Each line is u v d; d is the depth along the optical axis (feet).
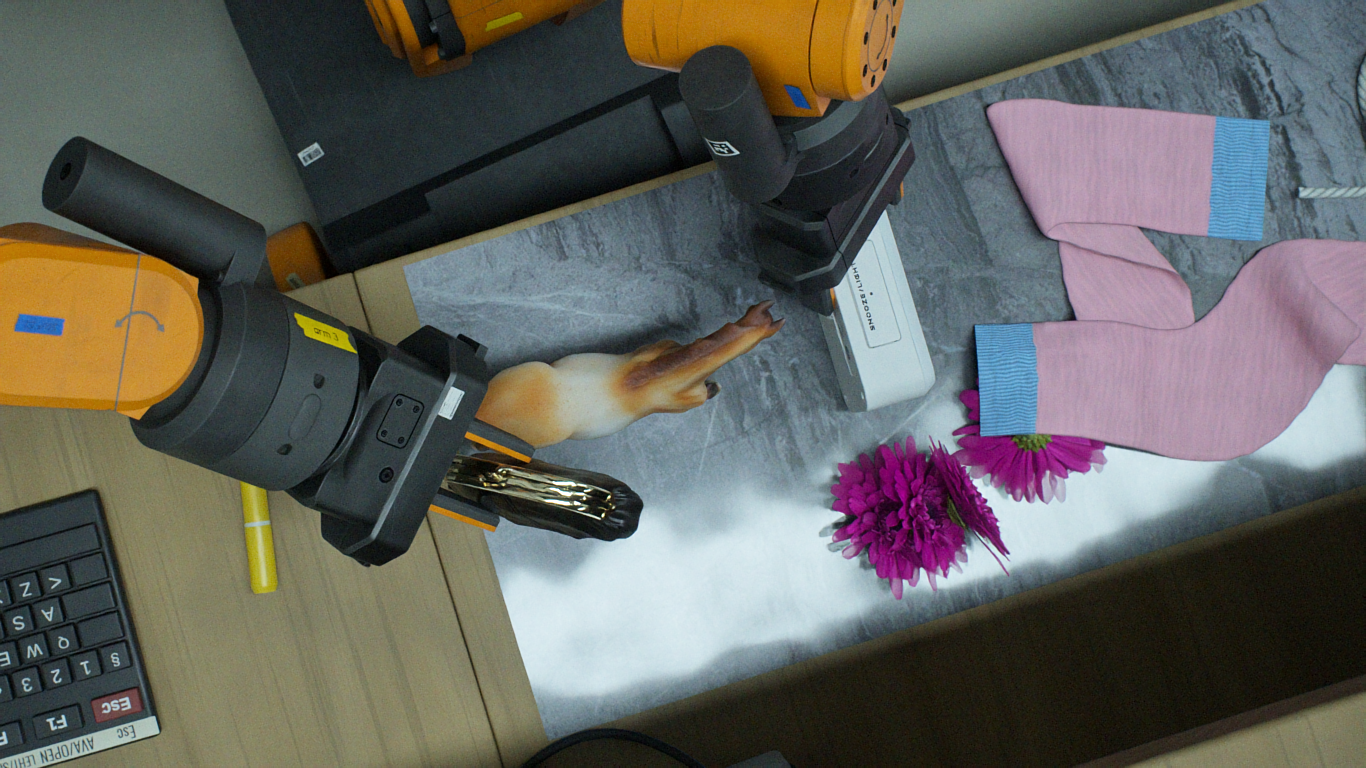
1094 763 2.433
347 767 3.467
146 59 6.017
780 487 3.499
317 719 3.473
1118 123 3.538
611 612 3.483
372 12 4.979
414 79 5.450
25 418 3.512
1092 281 3.515
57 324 2.140
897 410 3.509
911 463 3.416
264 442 2.439
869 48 2.522
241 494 3.464
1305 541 3.496
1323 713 2.372
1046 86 3.552
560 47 5.457
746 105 2.499
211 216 2.408
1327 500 3.501
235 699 3.475
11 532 3.445
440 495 2.768
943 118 3.547
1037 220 3.486
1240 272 3.519
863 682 3.478
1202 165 3.534
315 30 5.460
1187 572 3.492
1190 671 3.479
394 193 5.427
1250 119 3.543
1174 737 2.439
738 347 3.027
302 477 2.518
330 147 5.436
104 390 2.198
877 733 3.471
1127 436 3.432
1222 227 3.525
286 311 2.473
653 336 3.518
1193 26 3.560
